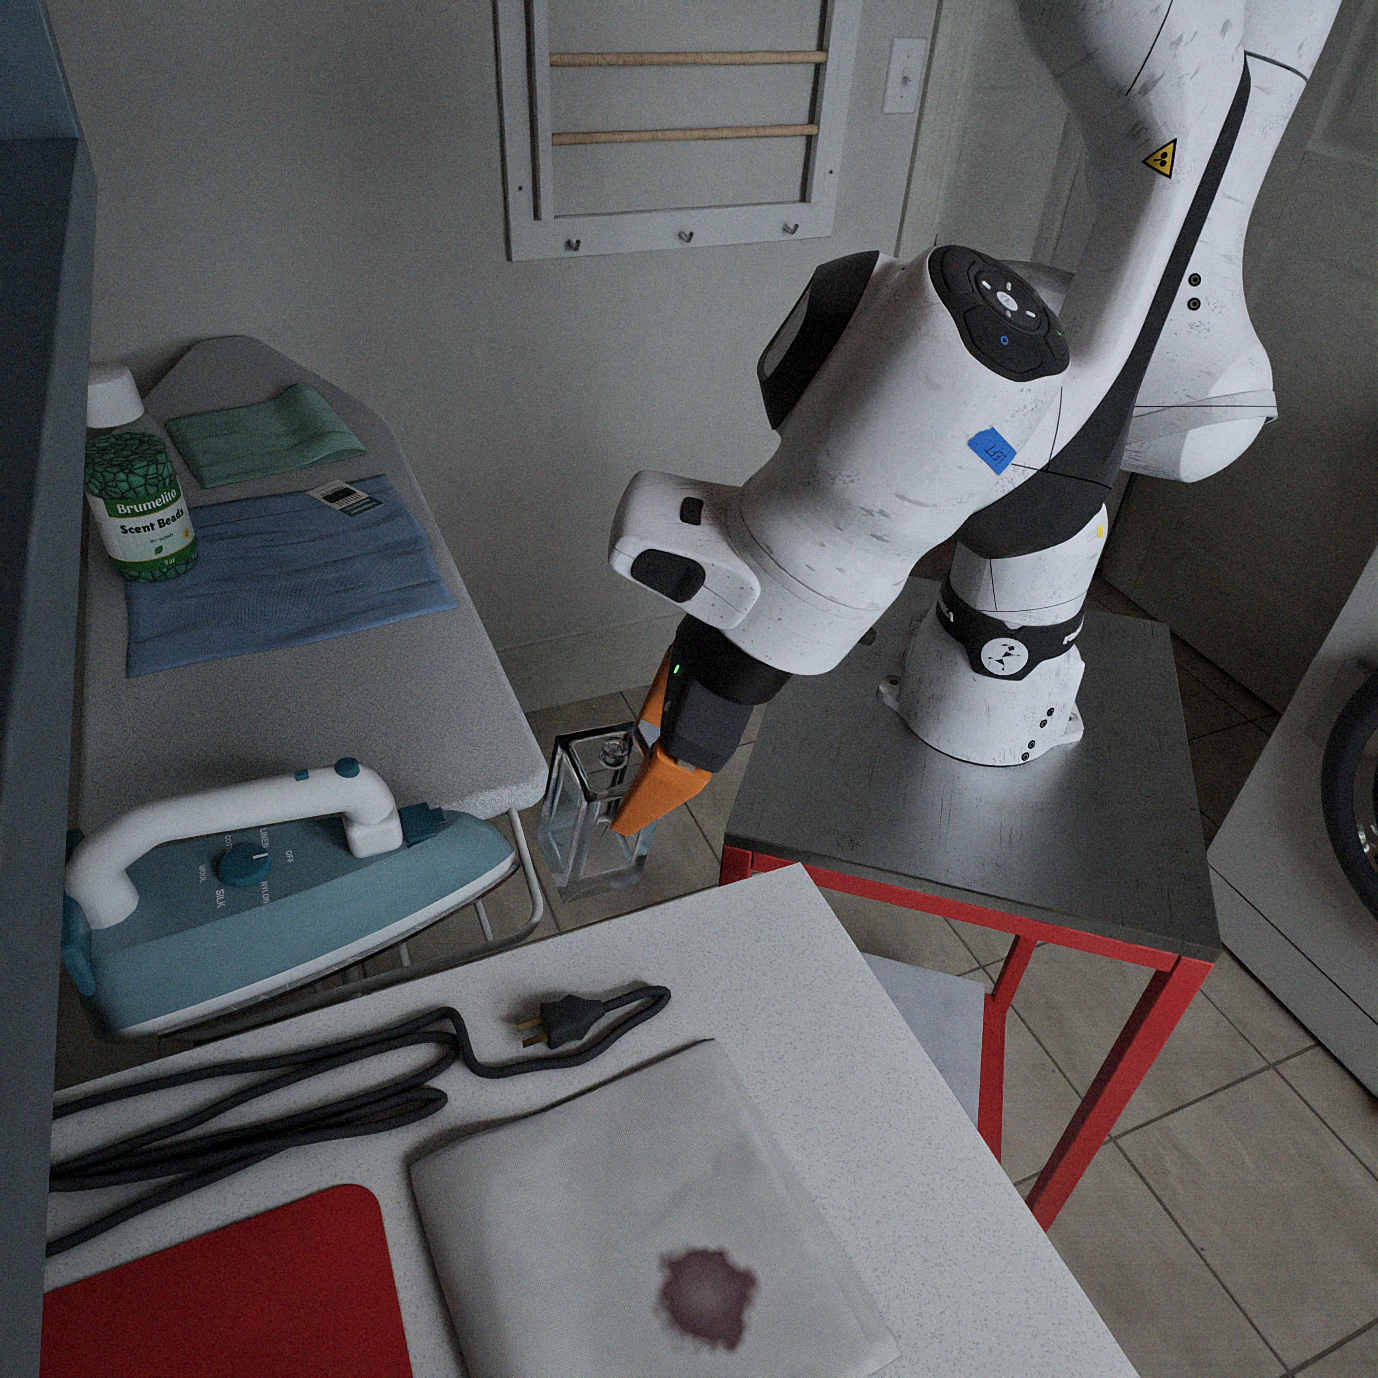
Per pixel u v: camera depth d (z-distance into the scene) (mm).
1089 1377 513
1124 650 1036
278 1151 578
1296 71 613
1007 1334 526
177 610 994
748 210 1766
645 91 1604
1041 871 800
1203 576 2482
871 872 799
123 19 1307
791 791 856
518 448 1888
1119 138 491
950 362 375
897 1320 529
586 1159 581
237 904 659
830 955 704
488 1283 515
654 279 1795
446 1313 522
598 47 1541
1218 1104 1615
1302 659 2283
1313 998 1685
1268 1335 1360
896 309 387
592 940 704
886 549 425
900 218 1913
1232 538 2386
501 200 1617
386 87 1464
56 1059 1003
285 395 1356
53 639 136
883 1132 607
